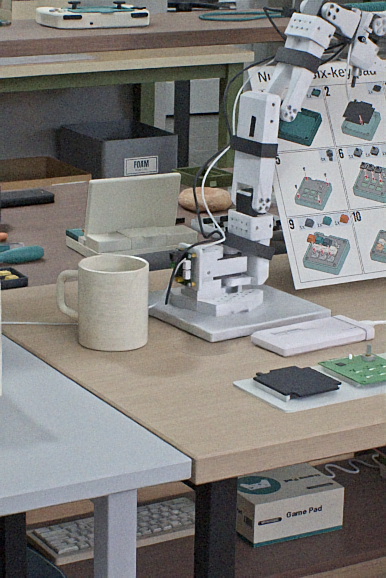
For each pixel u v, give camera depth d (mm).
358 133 2213
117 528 1610
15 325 1992
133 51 4520
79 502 3441
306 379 1780
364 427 1689
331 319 1990
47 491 1516
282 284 2192
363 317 2052
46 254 2397
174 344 1932
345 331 1944
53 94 4954
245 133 2019
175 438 1639
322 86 2202
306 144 2170
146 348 1916
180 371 1838
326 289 2172
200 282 1995
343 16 2019
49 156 4912
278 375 1791
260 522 2642
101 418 1690
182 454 1598
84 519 2703
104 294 1881
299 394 1733
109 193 2379
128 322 1894
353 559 2632
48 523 2726
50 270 2313
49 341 1934
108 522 1604
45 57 4356
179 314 2002
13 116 4906
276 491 2683
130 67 4380
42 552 2611
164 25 2259
